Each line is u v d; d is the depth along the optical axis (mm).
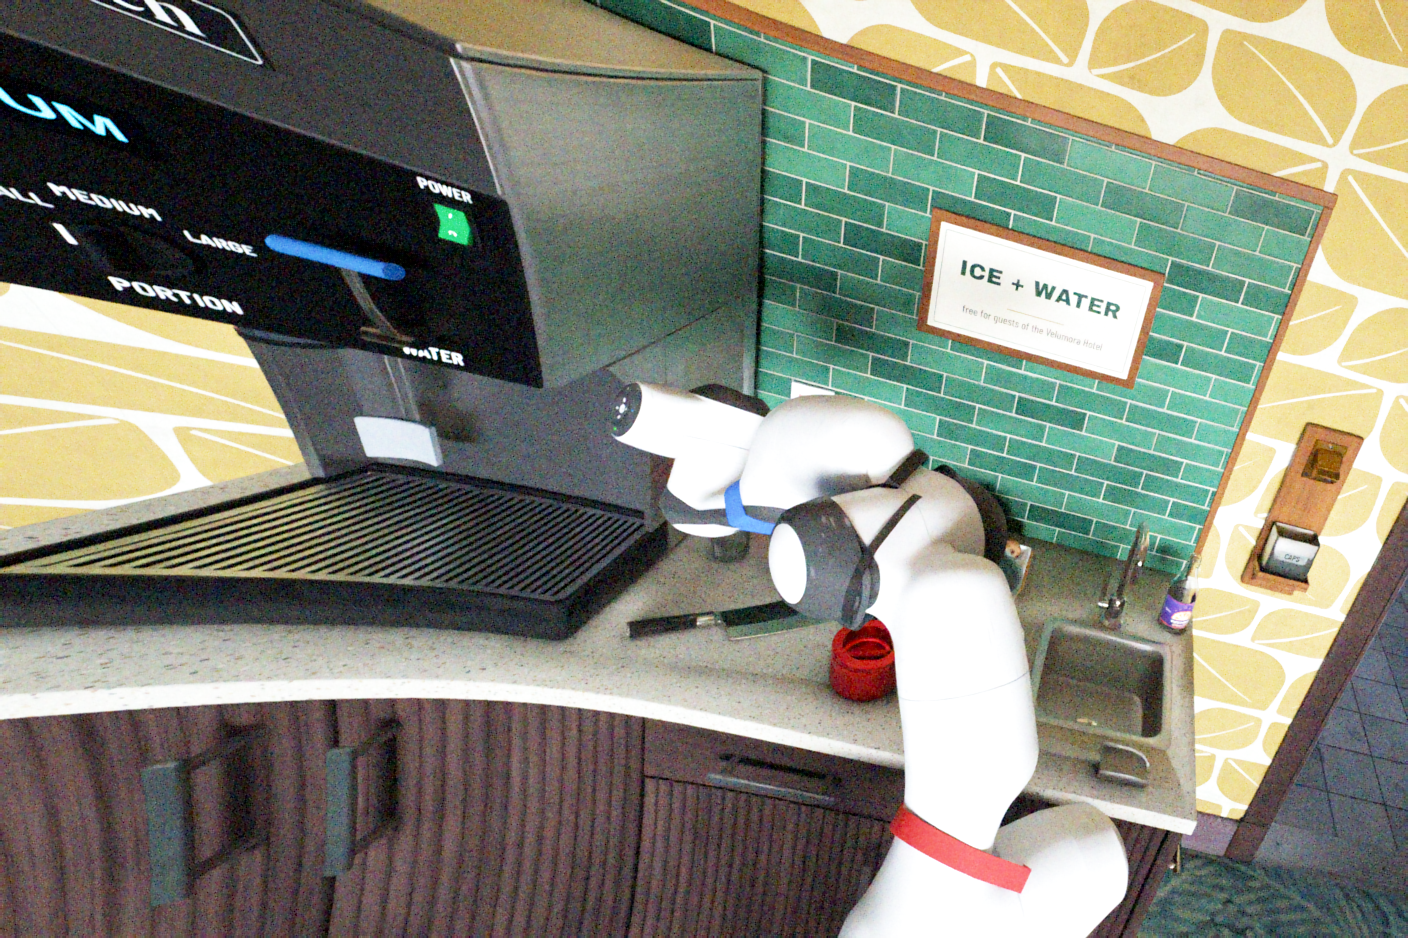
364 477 1301
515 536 1244
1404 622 3481
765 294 1495
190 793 1156
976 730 608
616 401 939
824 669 1261
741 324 1484
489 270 922
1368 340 1488
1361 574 1742
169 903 1293
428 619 1151
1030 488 1668
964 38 1284
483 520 1264
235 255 937
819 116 1342
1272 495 1658
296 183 897
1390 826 2454
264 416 1685
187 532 1183
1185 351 1504
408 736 1189
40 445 1726
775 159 1378
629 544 1281
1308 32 1255
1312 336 1489
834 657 1200
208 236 930
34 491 1769
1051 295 1450
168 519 1191
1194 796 1239
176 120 883
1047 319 1472
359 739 1189
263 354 1189
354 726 1177
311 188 898
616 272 1051
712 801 1262
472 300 940
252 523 1203
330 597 1131
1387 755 2724
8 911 1275
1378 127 1314
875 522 655
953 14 1269
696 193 1182
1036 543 1713
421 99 849
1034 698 1324
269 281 947
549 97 904
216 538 1179
